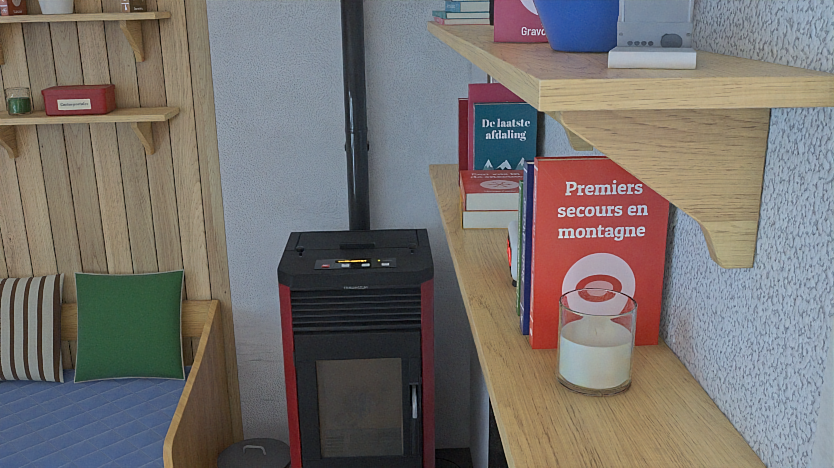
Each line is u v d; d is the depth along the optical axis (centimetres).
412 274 248.6
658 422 76.3
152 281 302.0
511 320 100.9
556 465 69.6
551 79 54.2
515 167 162.4
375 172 302.8
